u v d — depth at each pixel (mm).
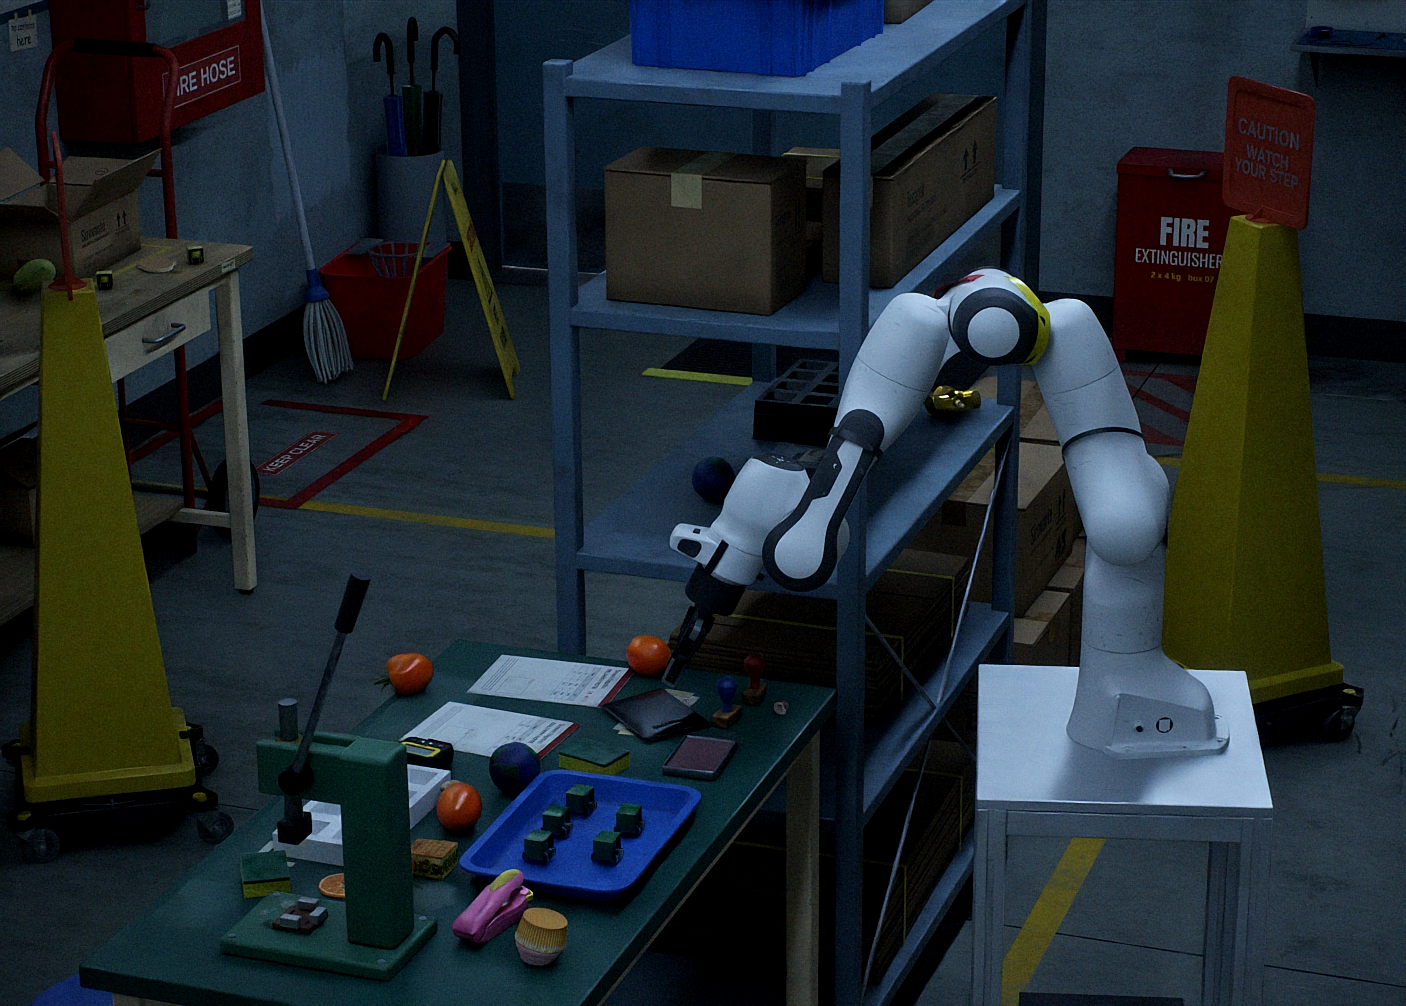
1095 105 8575
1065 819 4072
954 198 4843
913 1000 5103
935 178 4723
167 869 5595
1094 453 4079
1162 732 4206
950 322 4071
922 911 5145
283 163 8532
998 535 5354
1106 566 4191
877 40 4600
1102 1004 4567
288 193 8580
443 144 9315
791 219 4454
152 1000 3650
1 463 6610
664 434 7976
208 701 6332
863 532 4446
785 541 4079
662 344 8757
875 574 4540
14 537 6637
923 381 4083
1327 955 5238
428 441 7940
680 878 3837
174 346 6433
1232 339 5853
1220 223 8315
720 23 4364
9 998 5140
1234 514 5883
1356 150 8365
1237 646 5943
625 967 3669
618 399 8267
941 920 5171
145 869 5596
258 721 6231
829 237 4566
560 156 4399
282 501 7502
